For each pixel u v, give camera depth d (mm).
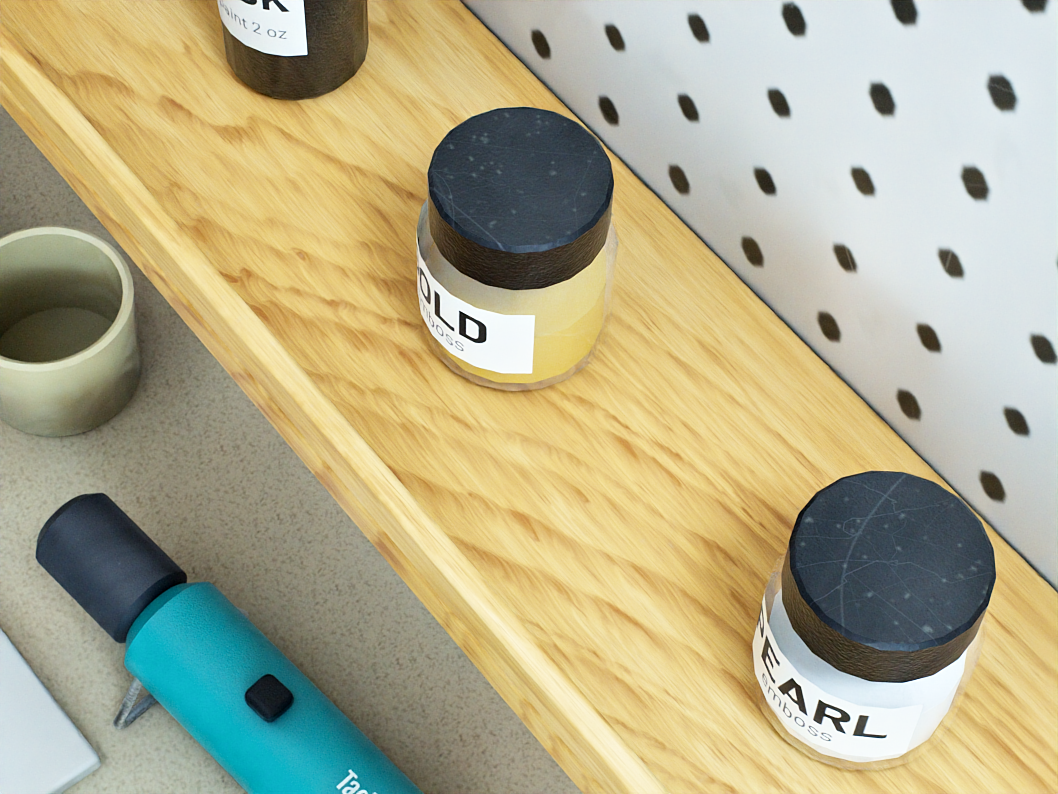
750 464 493
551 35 536
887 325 481
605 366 506
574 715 445
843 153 460
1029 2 389
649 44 501
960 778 455
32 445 904
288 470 901
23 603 867
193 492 895
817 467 493
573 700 446
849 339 496
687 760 455
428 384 502
